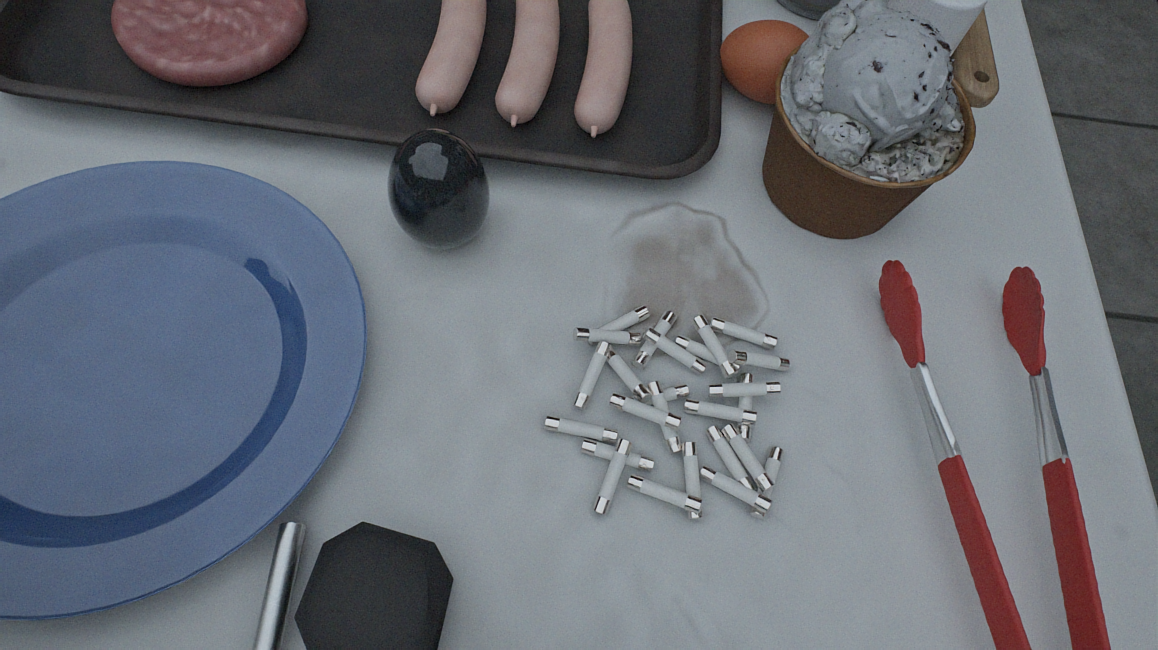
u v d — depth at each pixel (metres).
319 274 0.334
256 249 0.341
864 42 0.319
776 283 0.377
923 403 0.339
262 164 0.380
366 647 0.252
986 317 0.380
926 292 0.383
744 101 0.434
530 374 0.341
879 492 0.331
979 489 0.336
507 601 0.295
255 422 0.311
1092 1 1.665
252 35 0.395
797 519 0.321
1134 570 0.326
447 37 0.397
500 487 0.315
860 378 0.356
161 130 0.384
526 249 0.372
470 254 0.367
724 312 0.366
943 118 0.348
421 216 0.329
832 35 0.329
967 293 0.386
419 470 0.315
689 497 0.309
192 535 0.278
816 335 0.365
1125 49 1.599
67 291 0.330
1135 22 1.645
